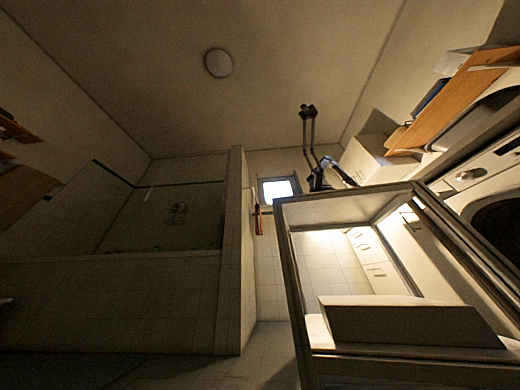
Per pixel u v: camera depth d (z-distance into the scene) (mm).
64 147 1733
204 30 1550
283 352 720
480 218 622
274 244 1719
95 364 636
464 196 685
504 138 553
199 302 859
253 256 1637
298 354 408
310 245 1670
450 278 750
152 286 939
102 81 1920
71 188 1743
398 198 741
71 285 993
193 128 2531
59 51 1666
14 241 1310
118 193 2298
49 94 1660
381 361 371
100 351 767
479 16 979
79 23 1491
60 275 1044
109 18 1467
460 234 500
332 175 2332
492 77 924
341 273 1467
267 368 591
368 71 1885
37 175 1420
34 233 1427
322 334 525
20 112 1439
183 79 1919
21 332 853
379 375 359
